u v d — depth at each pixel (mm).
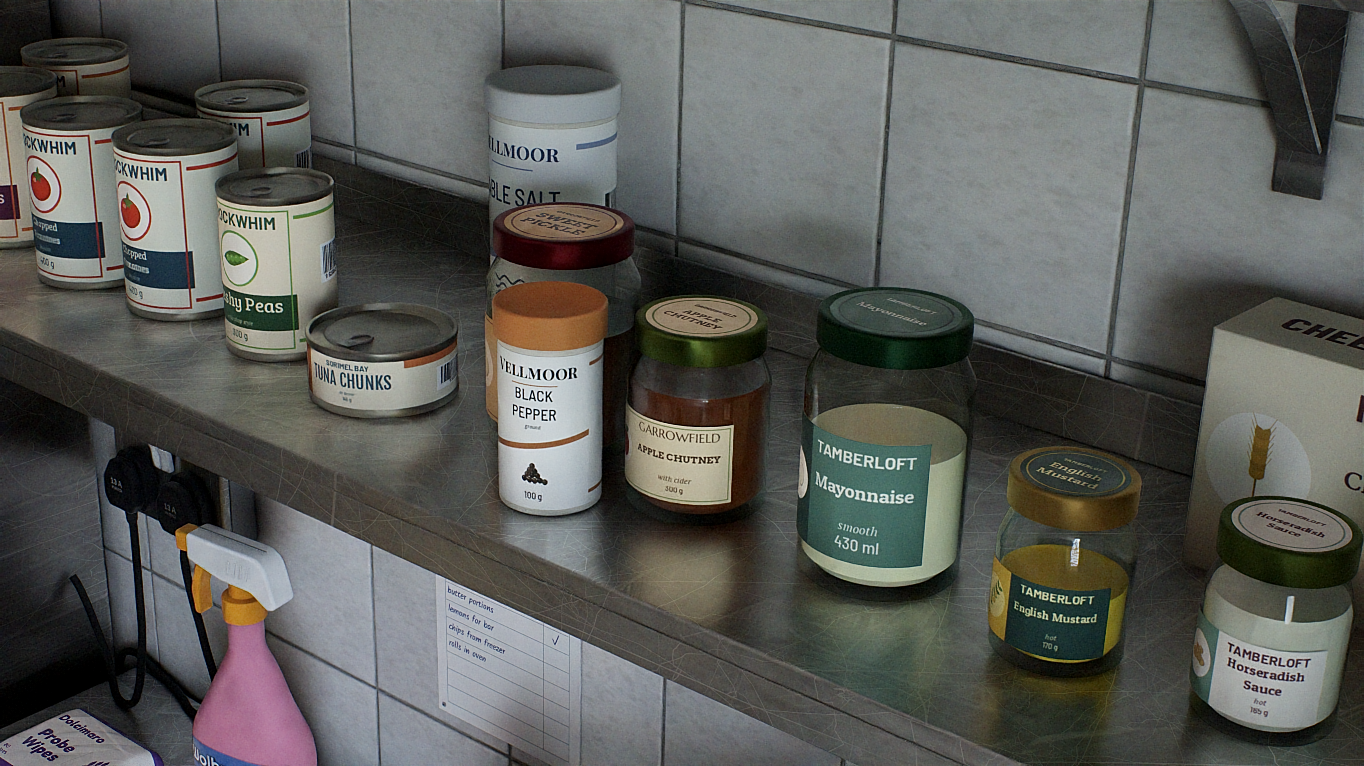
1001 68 997
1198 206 948
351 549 1489
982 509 944
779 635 821
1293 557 719
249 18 1386
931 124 1035
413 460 980
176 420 1047
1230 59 915
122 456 1577
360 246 1306
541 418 902
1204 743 751
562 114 1065
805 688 796
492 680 1417
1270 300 887
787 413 1051
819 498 845
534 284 928
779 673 803
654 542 901
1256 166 923
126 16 1482
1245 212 933
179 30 1444
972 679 791
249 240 1075
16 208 1272
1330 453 828
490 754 1448
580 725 1368
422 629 1459
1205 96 931
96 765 1505
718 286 1159
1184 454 985
